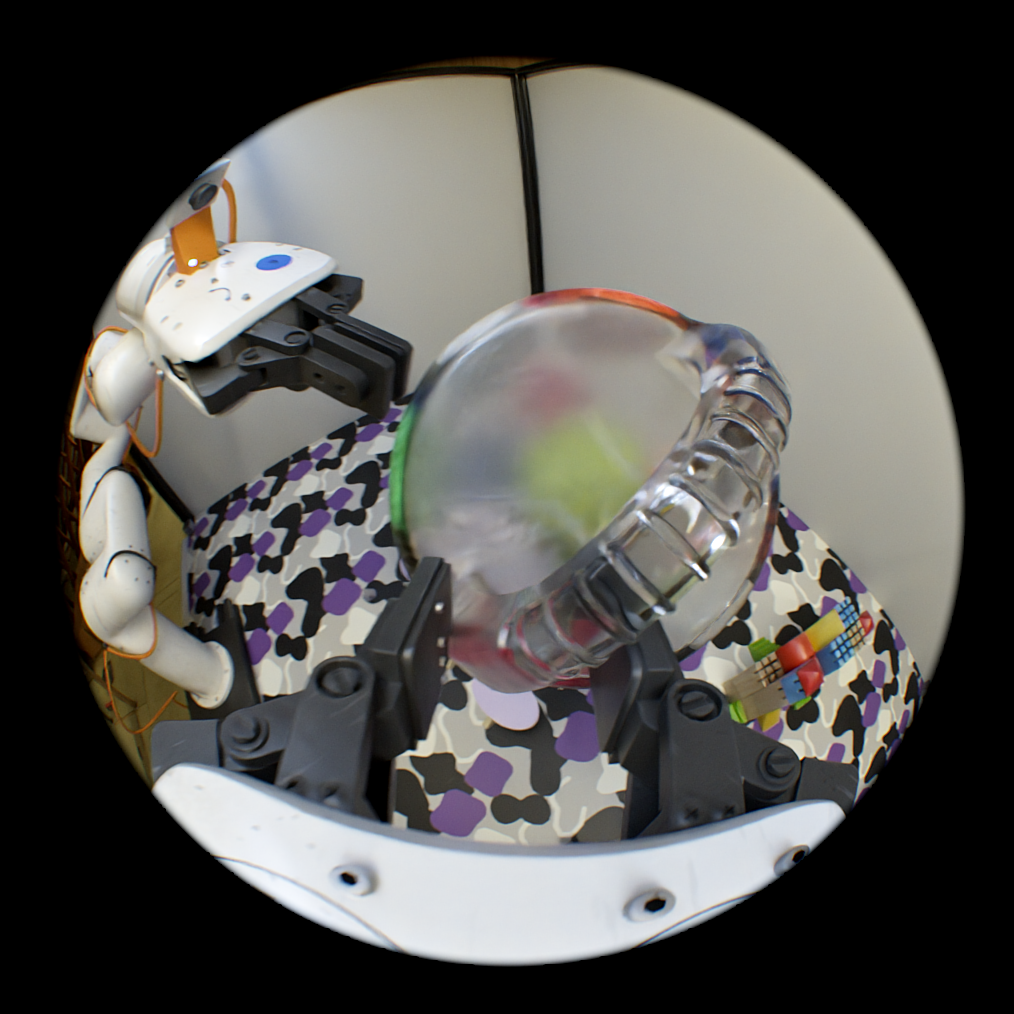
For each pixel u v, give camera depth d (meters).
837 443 0.453
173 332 0.097
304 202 0.469
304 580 0.611
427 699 0.074
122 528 0.253
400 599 0.075
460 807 0.372
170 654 0.328
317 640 0.536
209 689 0.398
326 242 0.568
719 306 0.537
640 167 0.451
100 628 0.204
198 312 0.103
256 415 0.726
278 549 0.661
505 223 0.754
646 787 0.055
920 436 0.269
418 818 0.360
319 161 0.408
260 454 0.792
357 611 0.567
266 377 0.131
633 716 0.060
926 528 0.296
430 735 0.439
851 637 0.290
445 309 0.848
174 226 0.075
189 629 0.510
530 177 0.655
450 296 0.830
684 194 0.430
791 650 0.336
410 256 0.700
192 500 0.721
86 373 0.173
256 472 0.812
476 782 0.394
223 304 0.110
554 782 0.388
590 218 0.645
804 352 0.434
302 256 0.140
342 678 0.057
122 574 0.231
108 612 0.213
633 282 0.674
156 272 0.096
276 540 0.676
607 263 0.697
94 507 0.231
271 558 0.648
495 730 0.440
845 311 0.317
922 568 0.315
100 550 0.247
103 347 0.189
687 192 0.422
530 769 0.402
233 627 0.502
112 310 0.274
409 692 0.064
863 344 0.317
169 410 0.557
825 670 0.293
